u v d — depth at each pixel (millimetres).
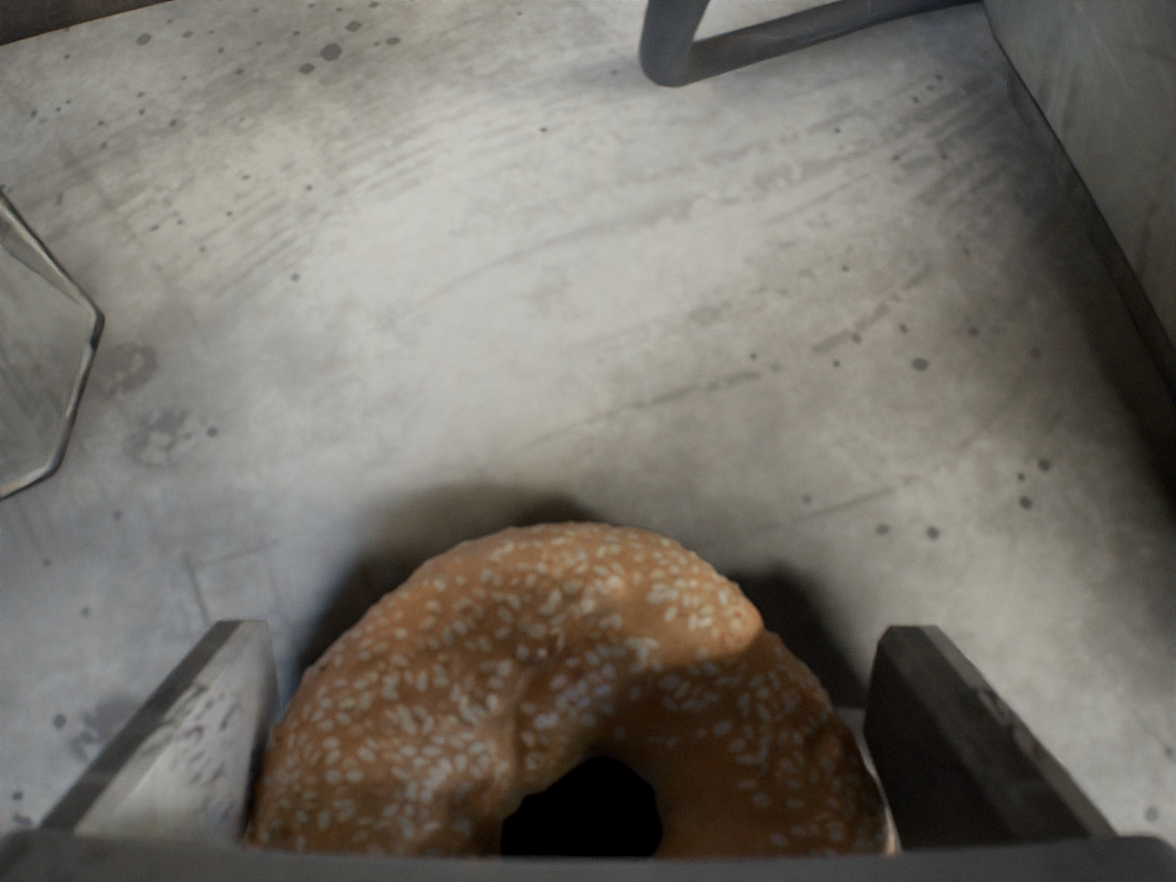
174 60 197
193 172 183
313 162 183
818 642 142
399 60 195
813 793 113
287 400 161
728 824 112
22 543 150
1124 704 137
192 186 181
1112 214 146
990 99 189
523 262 172
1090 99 144
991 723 98
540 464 155
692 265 171
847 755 118
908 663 116
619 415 159
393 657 116
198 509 152
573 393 161
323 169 182
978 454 155
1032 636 142
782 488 153
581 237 174
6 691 139
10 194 182
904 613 144
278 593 146
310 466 156
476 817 113
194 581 147
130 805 83
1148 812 130
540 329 166
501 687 115
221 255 174
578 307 168
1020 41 159
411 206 178
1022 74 161
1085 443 156
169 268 173
